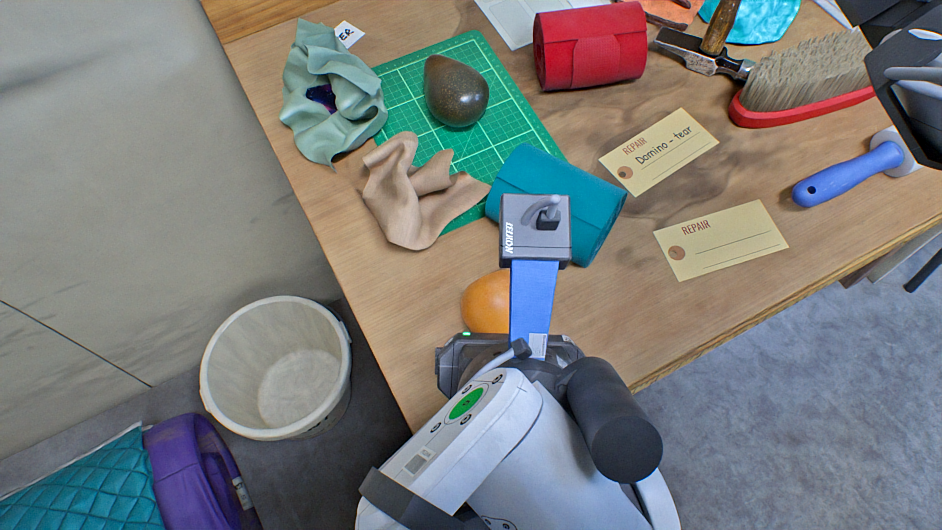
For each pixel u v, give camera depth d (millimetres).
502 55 788
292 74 730
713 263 660
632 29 702
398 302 647
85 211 932
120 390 1372
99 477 1112
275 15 803
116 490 1100
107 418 1405
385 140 731
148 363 1341
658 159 717
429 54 786
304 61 713
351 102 712
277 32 810
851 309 1491
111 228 983
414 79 769
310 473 1348
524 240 389
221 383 1260
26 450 1379
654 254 666
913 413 1386
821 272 655
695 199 695
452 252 671
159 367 1374
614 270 659
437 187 657
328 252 673
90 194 911
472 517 1127
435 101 692
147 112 848
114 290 1103
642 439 316
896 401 1397
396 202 644
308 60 681
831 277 657
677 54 762
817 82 684
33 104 765
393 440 1375
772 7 782
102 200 931
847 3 296
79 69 756
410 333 632
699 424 1381
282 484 1339
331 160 724
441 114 695
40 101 766
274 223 1168
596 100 756
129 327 1208
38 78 743
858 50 696
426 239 658
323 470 1350
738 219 682
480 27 809
